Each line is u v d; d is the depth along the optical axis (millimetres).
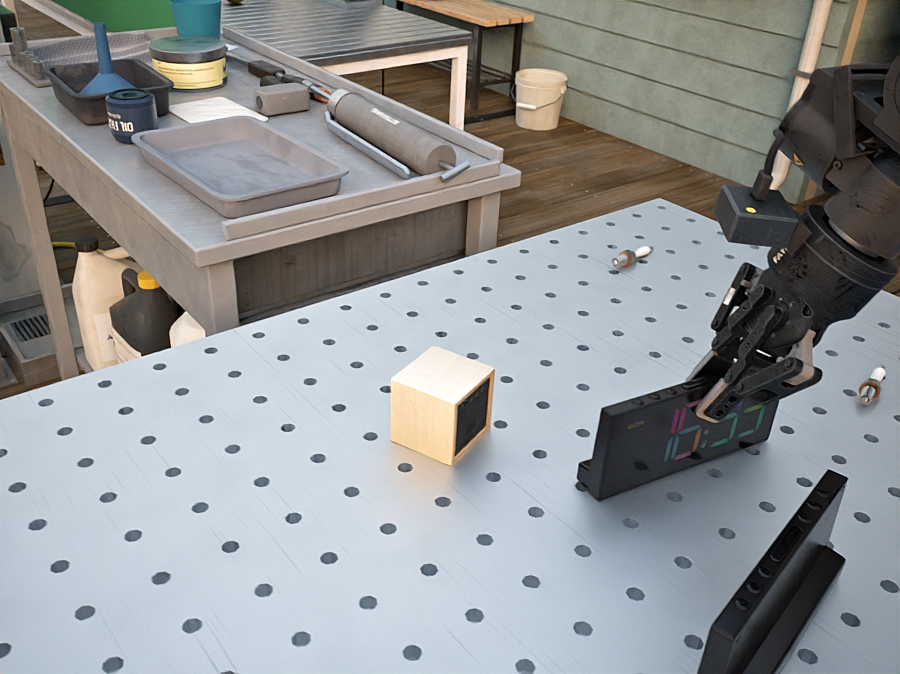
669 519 673
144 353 1746
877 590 620
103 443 724
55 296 1911
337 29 2532
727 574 627
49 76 1402
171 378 808
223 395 789
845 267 585
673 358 875
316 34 2467
